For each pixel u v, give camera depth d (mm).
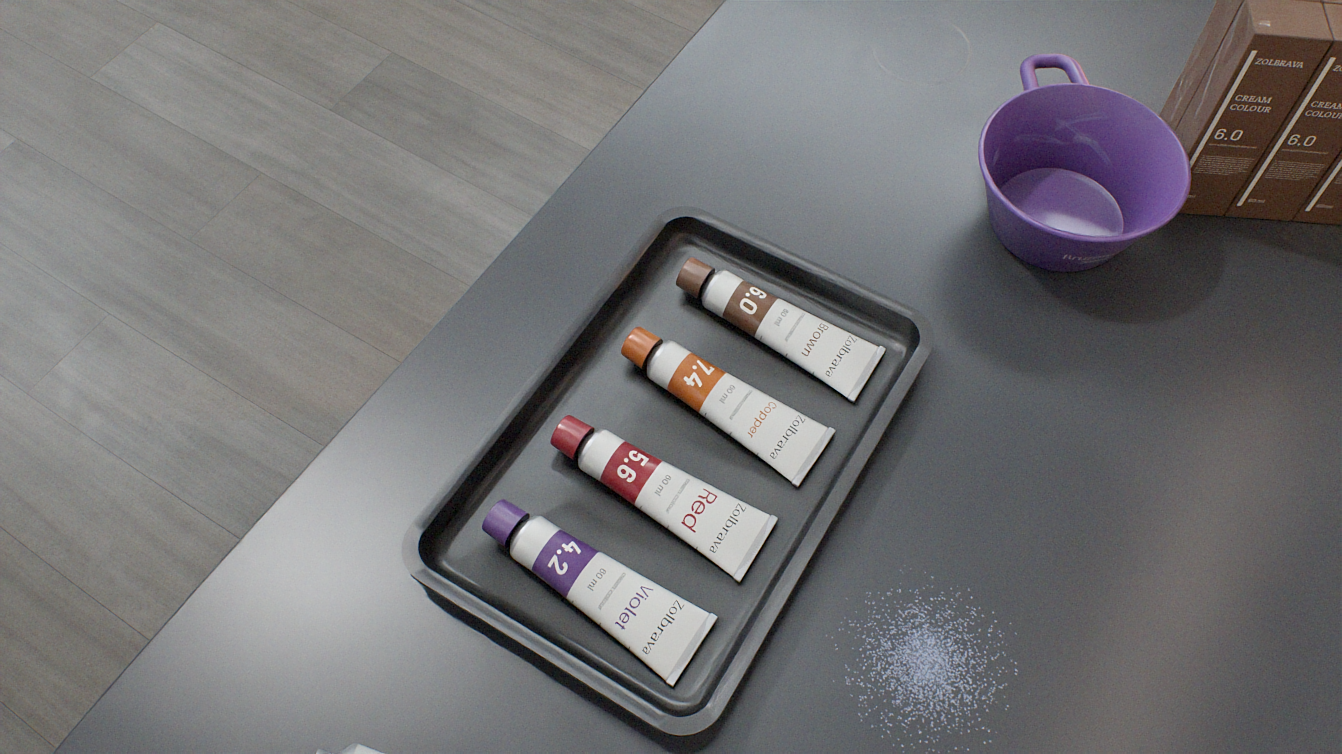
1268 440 653
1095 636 592
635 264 691
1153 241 728
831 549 616
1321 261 720
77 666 1505
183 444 1680
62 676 1497
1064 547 618
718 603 596
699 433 649
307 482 636
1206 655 587
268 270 1847
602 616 578
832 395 663
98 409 1710
